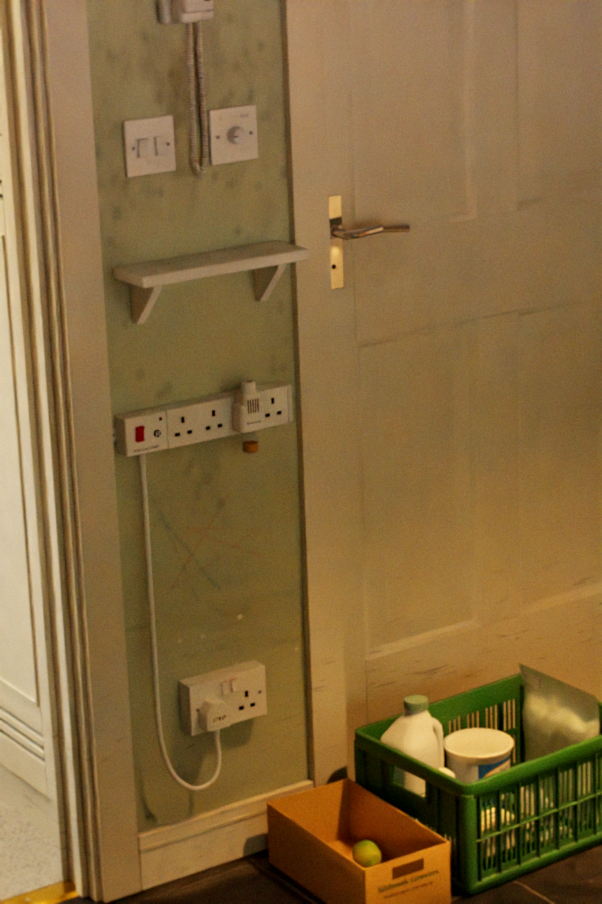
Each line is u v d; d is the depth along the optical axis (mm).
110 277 3491
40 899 3744
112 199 3463
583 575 4322
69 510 3543
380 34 3789
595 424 4250
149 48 3442
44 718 3848
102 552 3573
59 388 3491
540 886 3731
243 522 3731
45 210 3417
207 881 3790
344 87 3767
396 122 3846
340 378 3894
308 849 3718
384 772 3825
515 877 3761
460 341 4033
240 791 3850
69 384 3478
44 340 3480
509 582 4213
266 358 3685
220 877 3802
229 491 3702
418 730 3821
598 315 4198
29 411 3571
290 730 3881
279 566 3792
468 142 3944
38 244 3438
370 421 3961
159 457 3613
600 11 4039
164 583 3671
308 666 3862
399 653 4102
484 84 3928
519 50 3967
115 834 3706
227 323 3628
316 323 3705
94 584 3578
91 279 3455
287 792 3888
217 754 3744
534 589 4260
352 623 4026
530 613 4259
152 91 3461
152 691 3704
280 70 3579
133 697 3686
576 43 4025
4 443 3775
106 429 3528
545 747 3945
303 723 3893
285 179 3630
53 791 3765
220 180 3563
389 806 3791
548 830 3786
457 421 4065
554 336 4146
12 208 3482
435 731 3875
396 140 3854
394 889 3614
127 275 3452
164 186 3509
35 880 3815
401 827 3769
